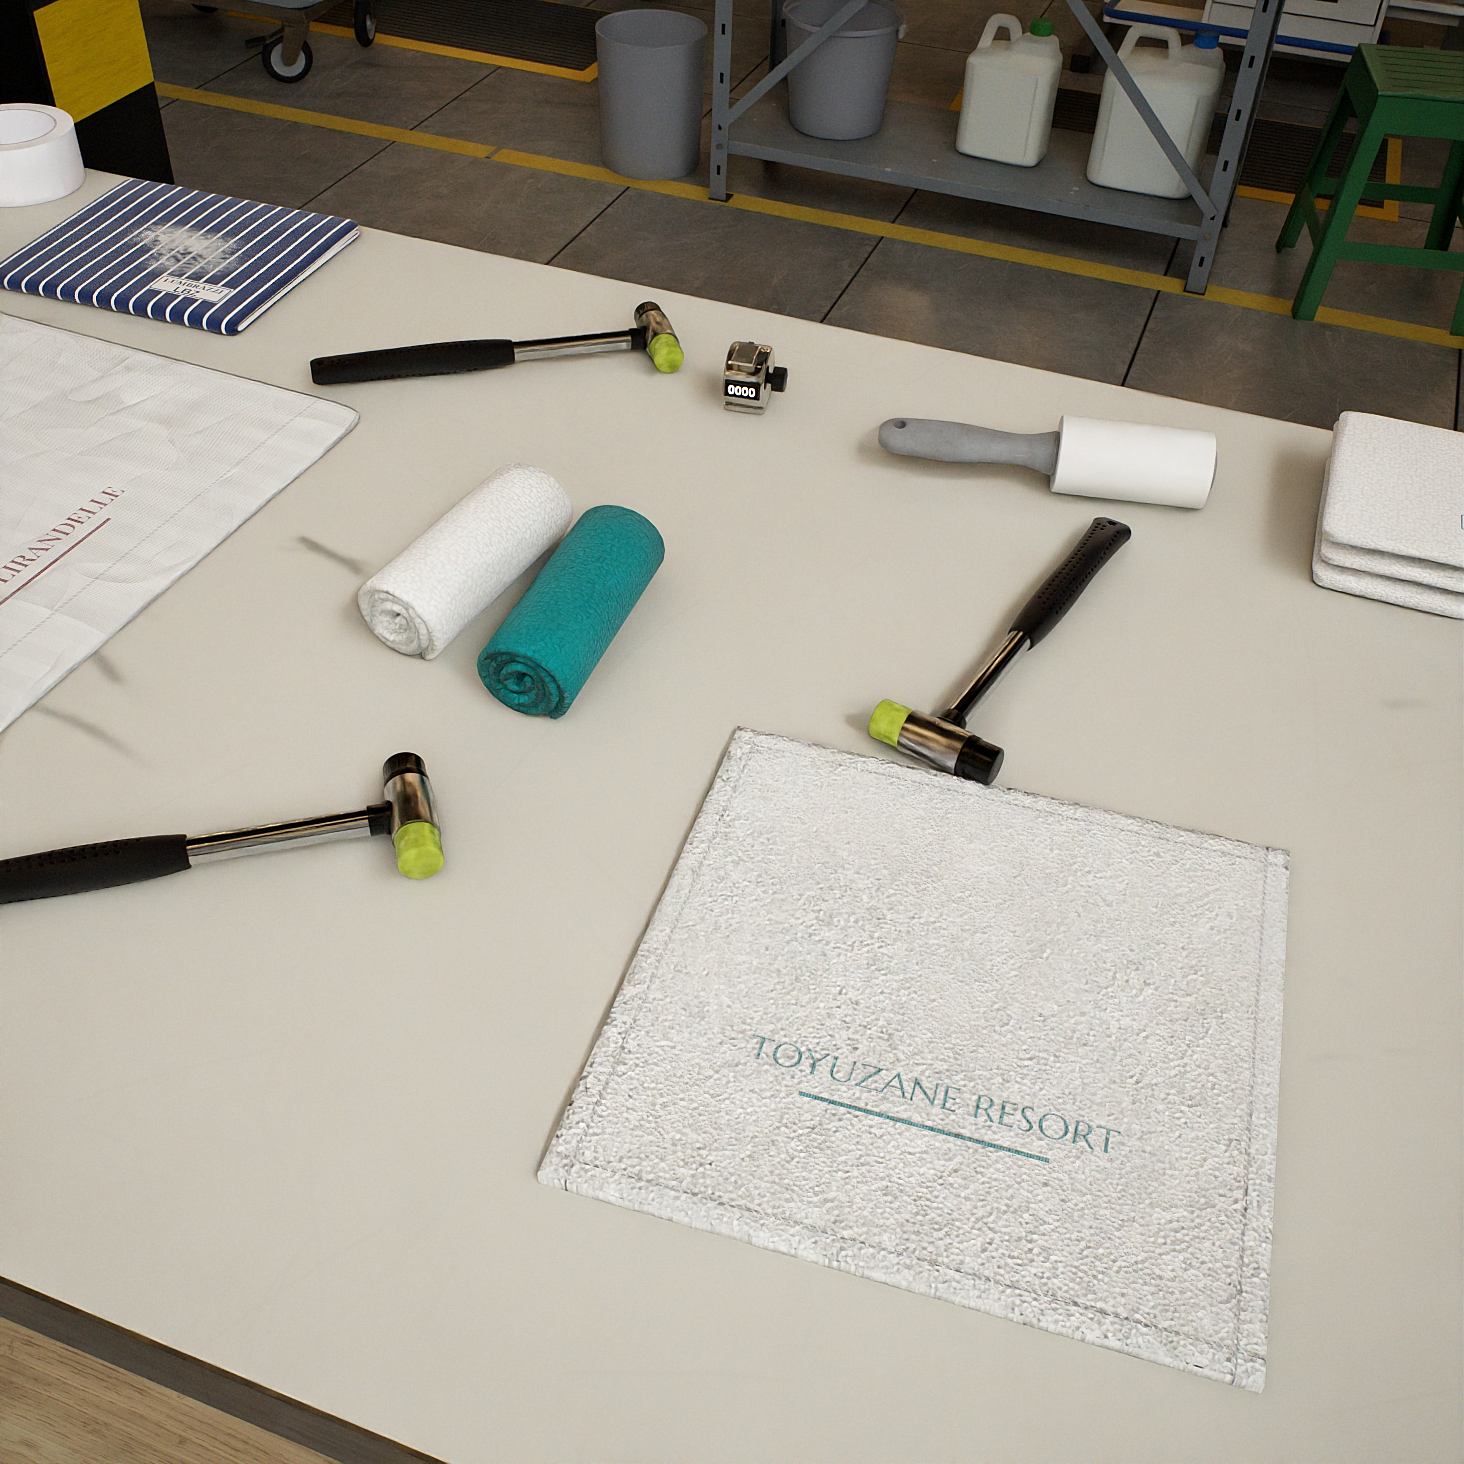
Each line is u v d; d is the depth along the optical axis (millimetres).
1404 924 802
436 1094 705
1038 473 1103
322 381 1140
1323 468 1122
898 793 851
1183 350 3123
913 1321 634
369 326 1225
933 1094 710
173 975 750
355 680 913
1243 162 3490
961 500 1075
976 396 1179
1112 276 3353
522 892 797
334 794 843
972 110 3387
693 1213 659
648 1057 717
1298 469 1120
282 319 1228
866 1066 720
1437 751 901
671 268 3306
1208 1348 624
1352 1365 627
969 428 1074
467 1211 663
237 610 957
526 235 3398
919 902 795
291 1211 660
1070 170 3412
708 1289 641
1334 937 794
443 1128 693
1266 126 3984
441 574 915
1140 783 873
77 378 1144
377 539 1017
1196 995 757
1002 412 1163
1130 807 858
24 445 1076
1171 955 775
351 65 4103
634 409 1148
